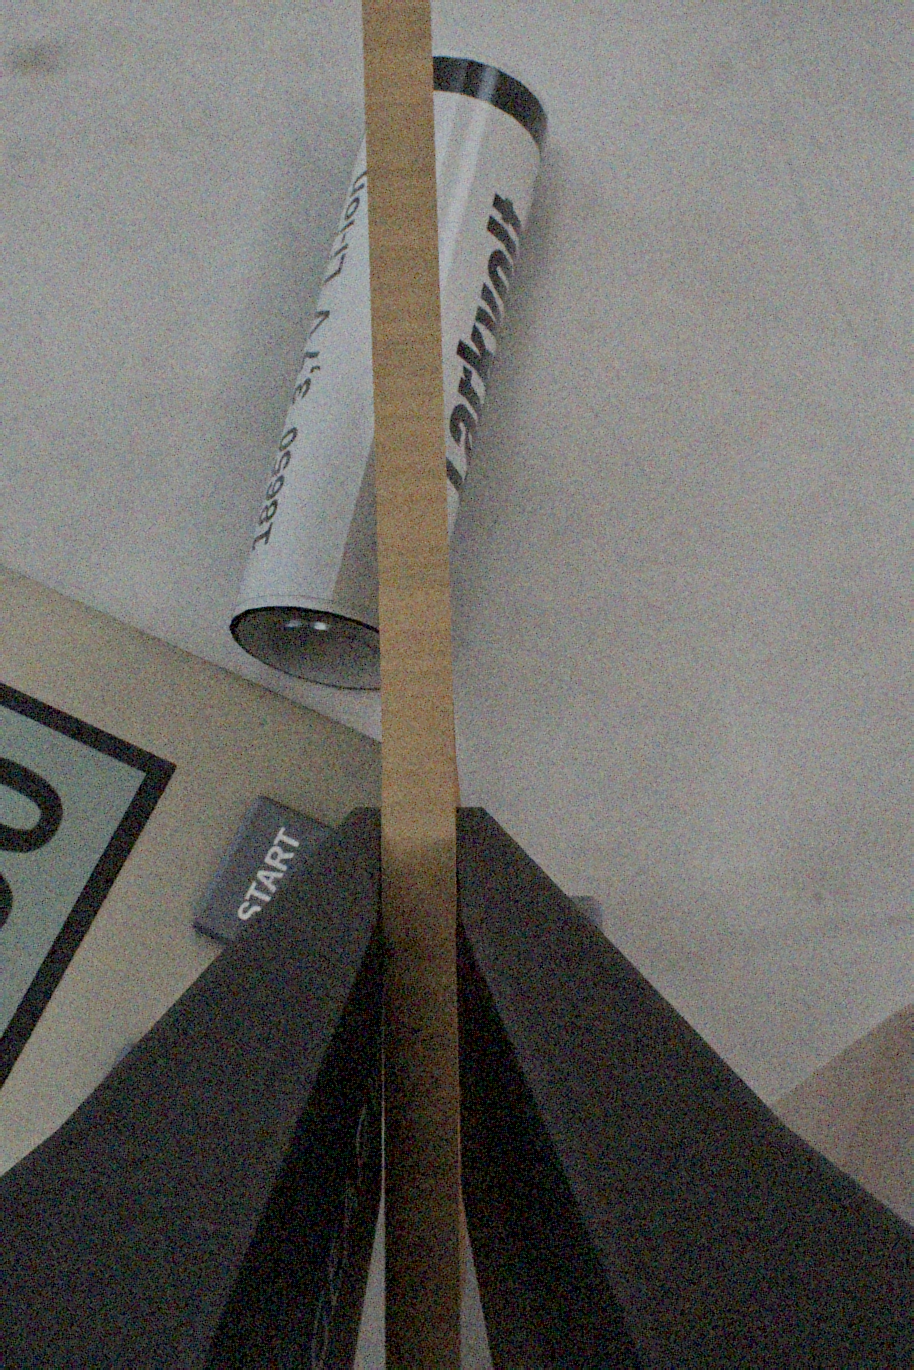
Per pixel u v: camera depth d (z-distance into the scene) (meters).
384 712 0.122
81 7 0.240
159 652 0.195
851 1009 0.205
